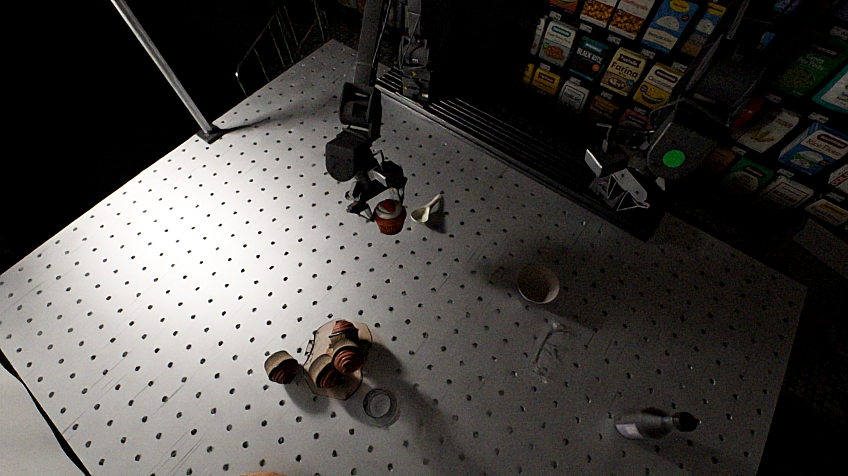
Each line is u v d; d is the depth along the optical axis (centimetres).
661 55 160.7
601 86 189.2
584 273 88.3
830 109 138.4
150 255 90.3
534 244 92.0
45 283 86.6
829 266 147.4
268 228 94.0
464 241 92.3
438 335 81.1
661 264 89.4
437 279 87.4
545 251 91.1
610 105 193.6
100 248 91.2
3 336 80.5
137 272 88.1
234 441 71.1
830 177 156.1
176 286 86.4
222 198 98.4
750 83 41.3
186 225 94.4
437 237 92.9
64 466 66.6
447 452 70.4
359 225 94.5
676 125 42.9
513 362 78.4
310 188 100.0
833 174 155.2
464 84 188.7
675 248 91.5
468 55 174.1
